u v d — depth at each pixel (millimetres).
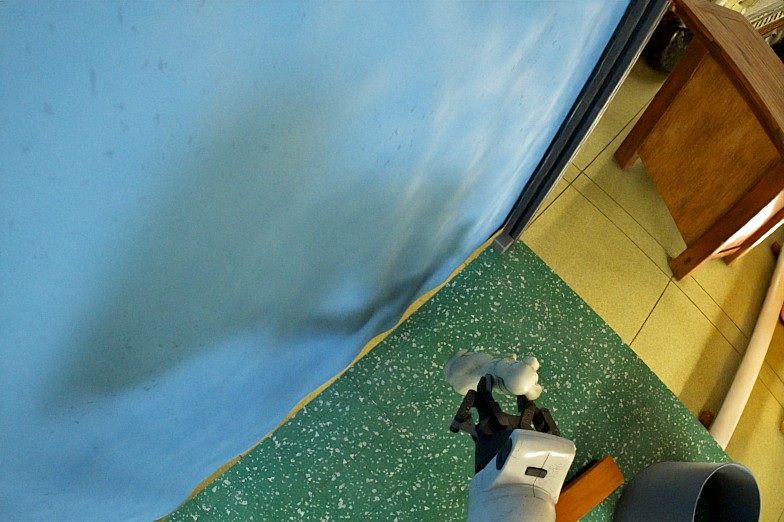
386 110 297
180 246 230
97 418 298
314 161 283
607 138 2280
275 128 230
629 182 2170
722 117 1550
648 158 2018
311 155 275
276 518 679
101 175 159
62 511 340
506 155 576
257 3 161
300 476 715
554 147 727
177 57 149
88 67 123
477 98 388
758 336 1769
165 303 256
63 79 118
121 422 333
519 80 431
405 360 824
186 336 302
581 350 875
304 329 507
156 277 232
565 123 703
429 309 871
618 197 2114
